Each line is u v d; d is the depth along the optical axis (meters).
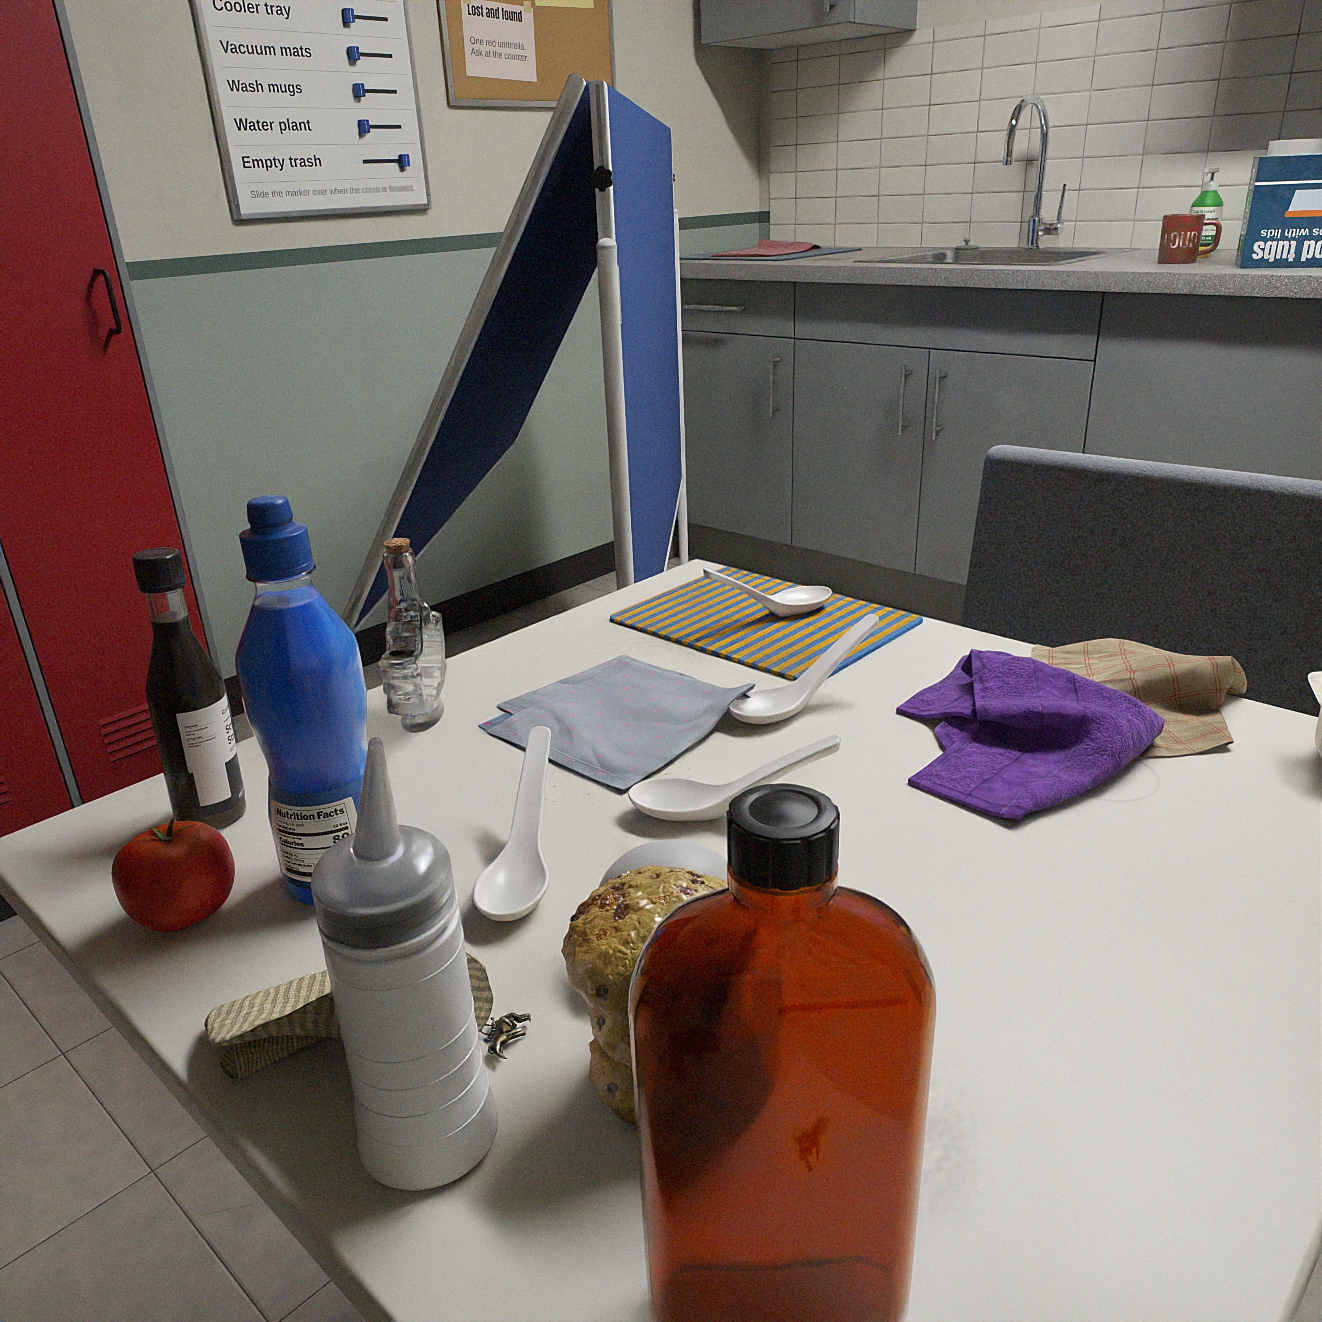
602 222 1.179
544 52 2.659
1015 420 2.456
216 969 0.571
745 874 0.297
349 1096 0.486
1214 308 2.099
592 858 0.650
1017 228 2.867
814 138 3.188
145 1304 1.184
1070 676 0.760
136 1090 1.470
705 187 3.210
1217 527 1.130
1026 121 2.761
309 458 2.494
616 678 0.875
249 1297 1.186
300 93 2.243
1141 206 2.642
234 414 2.336
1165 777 0.707
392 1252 0.414
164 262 2.149
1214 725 0.752
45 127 1.559
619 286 1.181
